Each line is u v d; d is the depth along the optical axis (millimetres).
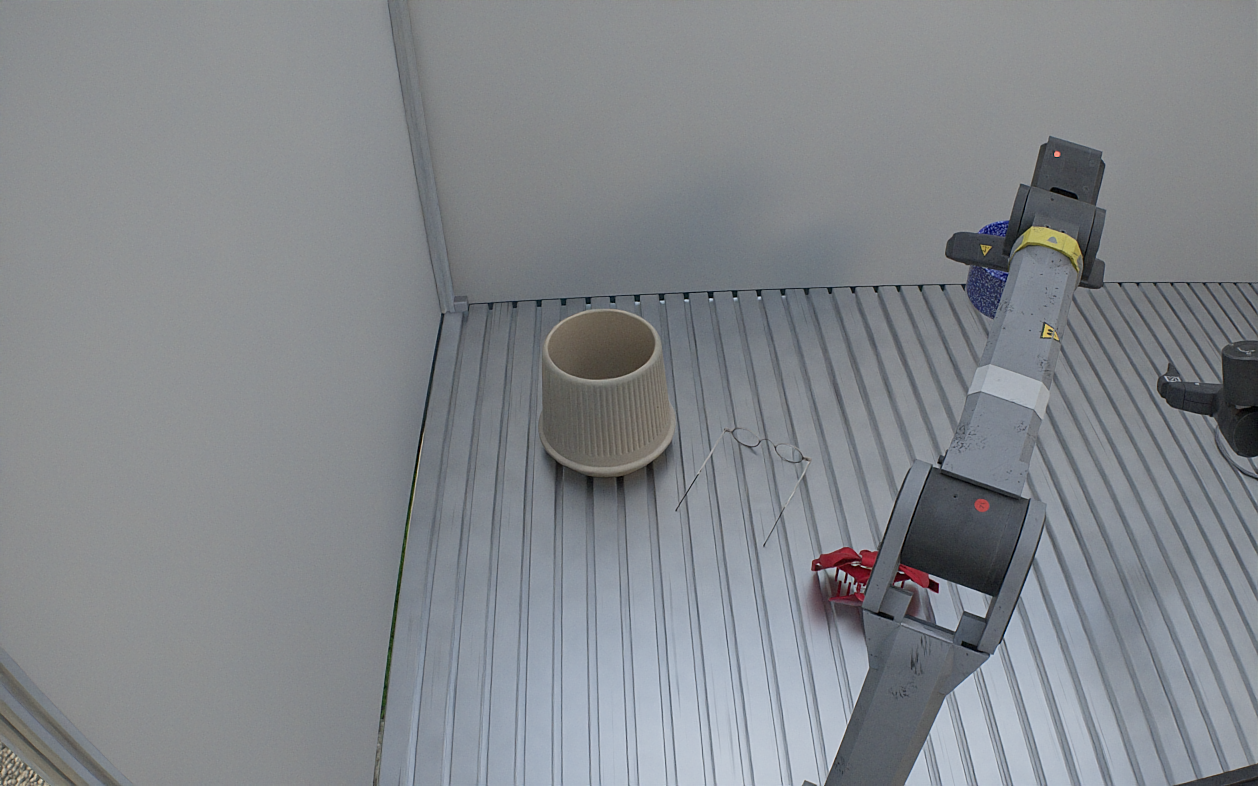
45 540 358
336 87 839
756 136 1217
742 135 1215
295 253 729
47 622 352
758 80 1160
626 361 1175
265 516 640
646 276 1368
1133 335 1320
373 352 973
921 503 495
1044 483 1098
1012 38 1117
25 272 350
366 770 821
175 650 477
